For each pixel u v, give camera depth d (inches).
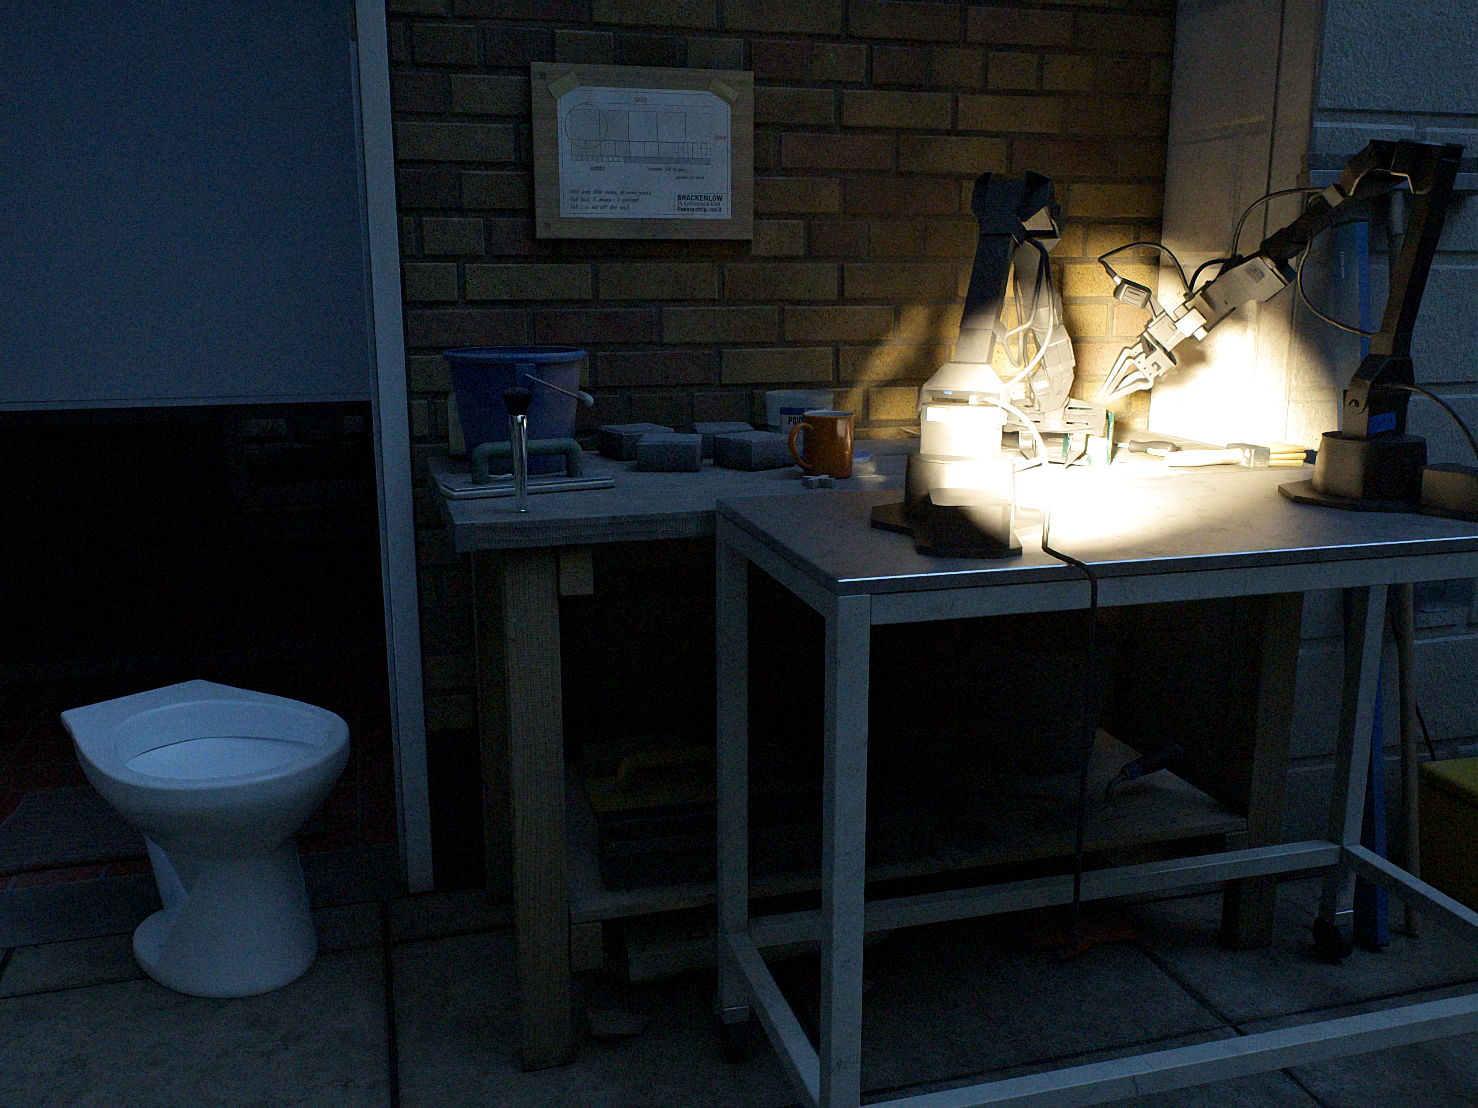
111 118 109.77
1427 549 57.11
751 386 92.49
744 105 87.54
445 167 83.69
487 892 91.77
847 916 52.95
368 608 170.25
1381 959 84.10
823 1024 54.77
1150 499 66.87
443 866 93.18
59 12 107.12
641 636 94.03
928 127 92.12
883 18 89.52
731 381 91.81
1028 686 88.08
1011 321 97.02
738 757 69.23
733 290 90.54
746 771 69.53
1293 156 84.45
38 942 86.48
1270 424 88.22
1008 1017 77.71
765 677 97.34
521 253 85.99
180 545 200.80
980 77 92.44
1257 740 81.92
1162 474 78.43
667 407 90.94
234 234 114.34
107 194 110.85
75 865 97.03
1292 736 92.57
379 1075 72.20
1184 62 94.72
